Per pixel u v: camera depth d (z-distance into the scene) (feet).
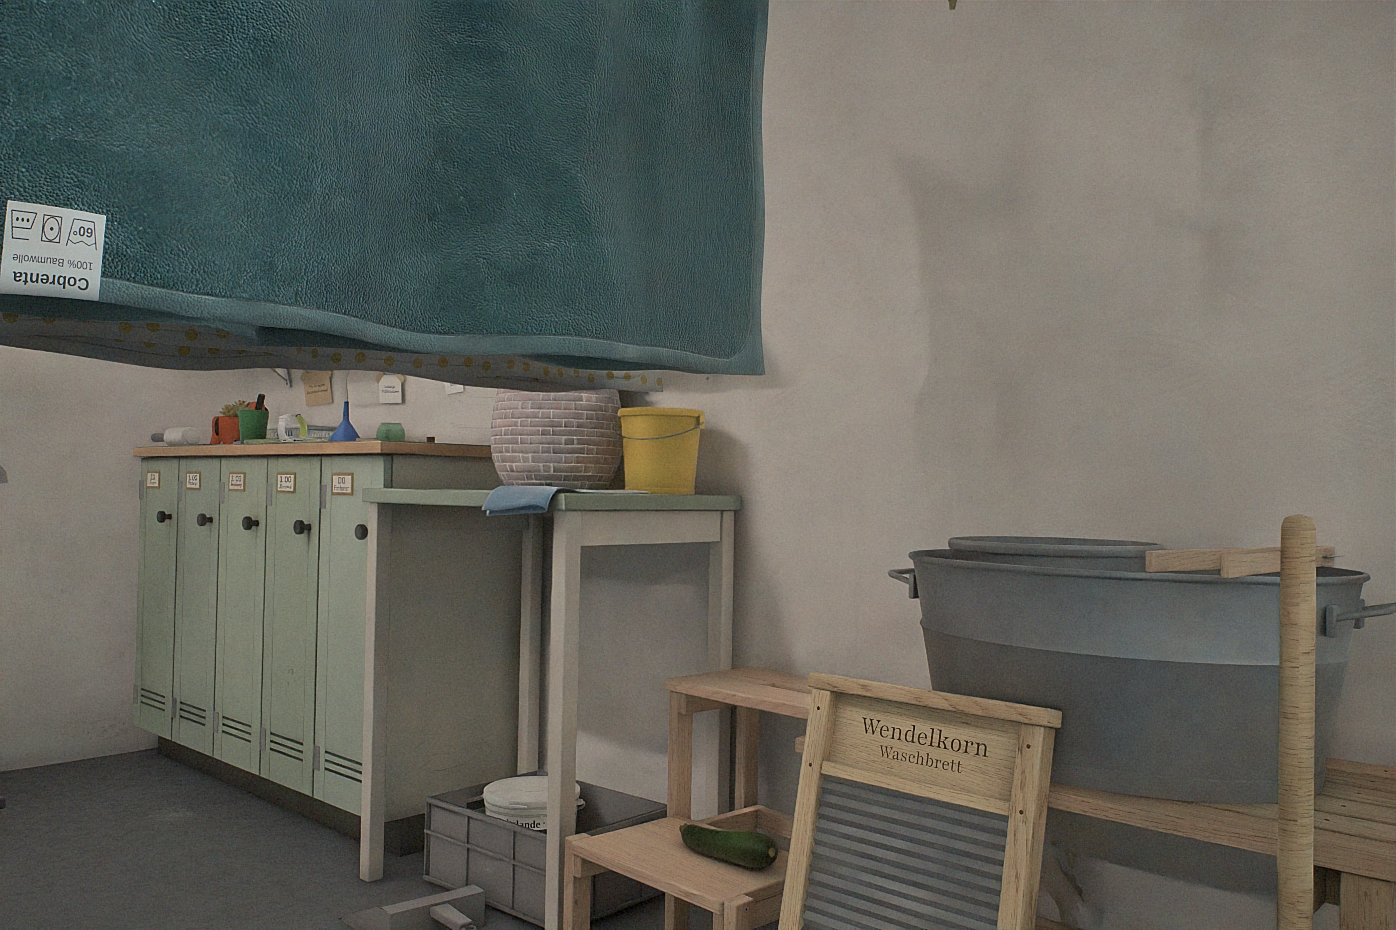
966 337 5.937
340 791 7.826
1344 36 4.522
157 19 1.905
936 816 4.280
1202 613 3.902
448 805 7.052
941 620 4.642
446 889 7.095
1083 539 5.214
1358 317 4.697
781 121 6.369
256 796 9.094
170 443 10.023
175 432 9.939
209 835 8.074
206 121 1.948
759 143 3.112
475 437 8.908
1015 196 5.632
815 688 4.754
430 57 2.390
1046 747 4.075
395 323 2.315
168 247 1.888
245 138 1.987
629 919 6.662
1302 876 3.155
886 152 6.026
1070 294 5.531
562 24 2.518
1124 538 5.404
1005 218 5.692
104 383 10.331
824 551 6.613
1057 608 4.134
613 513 6.255
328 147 2.114
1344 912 3.453
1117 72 5.133
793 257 6.617
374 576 7.231
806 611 6.696
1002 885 4.014
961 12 5.452
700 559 7.272
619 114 2.651
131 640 10.510
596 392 7.120
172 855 7.629
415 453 7.692
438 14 2.399
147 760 10.180
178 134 1.916
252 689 8.748
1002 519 5.840
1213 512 5.125
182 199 1.906
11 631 9.768
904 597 6.234
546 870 6.002
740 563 7.050
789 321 6.715
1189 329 5.165
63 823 8.282
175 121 1.915
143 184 1.866
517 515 8.124
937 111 5.757
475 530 7.853
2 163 1.727
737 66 3.062
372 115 2.237
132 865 7.416
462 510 7.765
